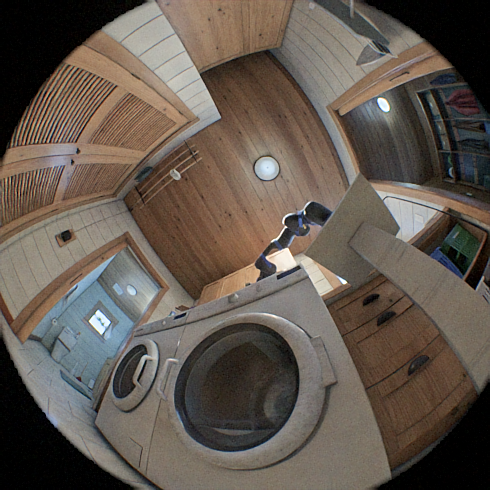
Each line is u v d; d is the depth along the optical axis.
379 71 0.303
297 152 1.730
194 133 1.559
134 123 0.709
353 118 1.442
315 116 1.492
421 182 1.747
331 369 0.239
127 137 0.799
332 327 0.360
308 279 0.585
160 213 2.004
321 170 1.824
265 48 0.763
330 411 0.167
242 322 0.499
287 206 2.033
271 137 1.646
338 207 0.421
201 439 0.153
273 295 0.611
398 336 0.344
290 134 1.626
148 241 2.173
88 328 1.723
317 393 0.199
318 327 0.385
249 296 0.664
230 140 1.650
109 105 0.348
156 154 1.458
